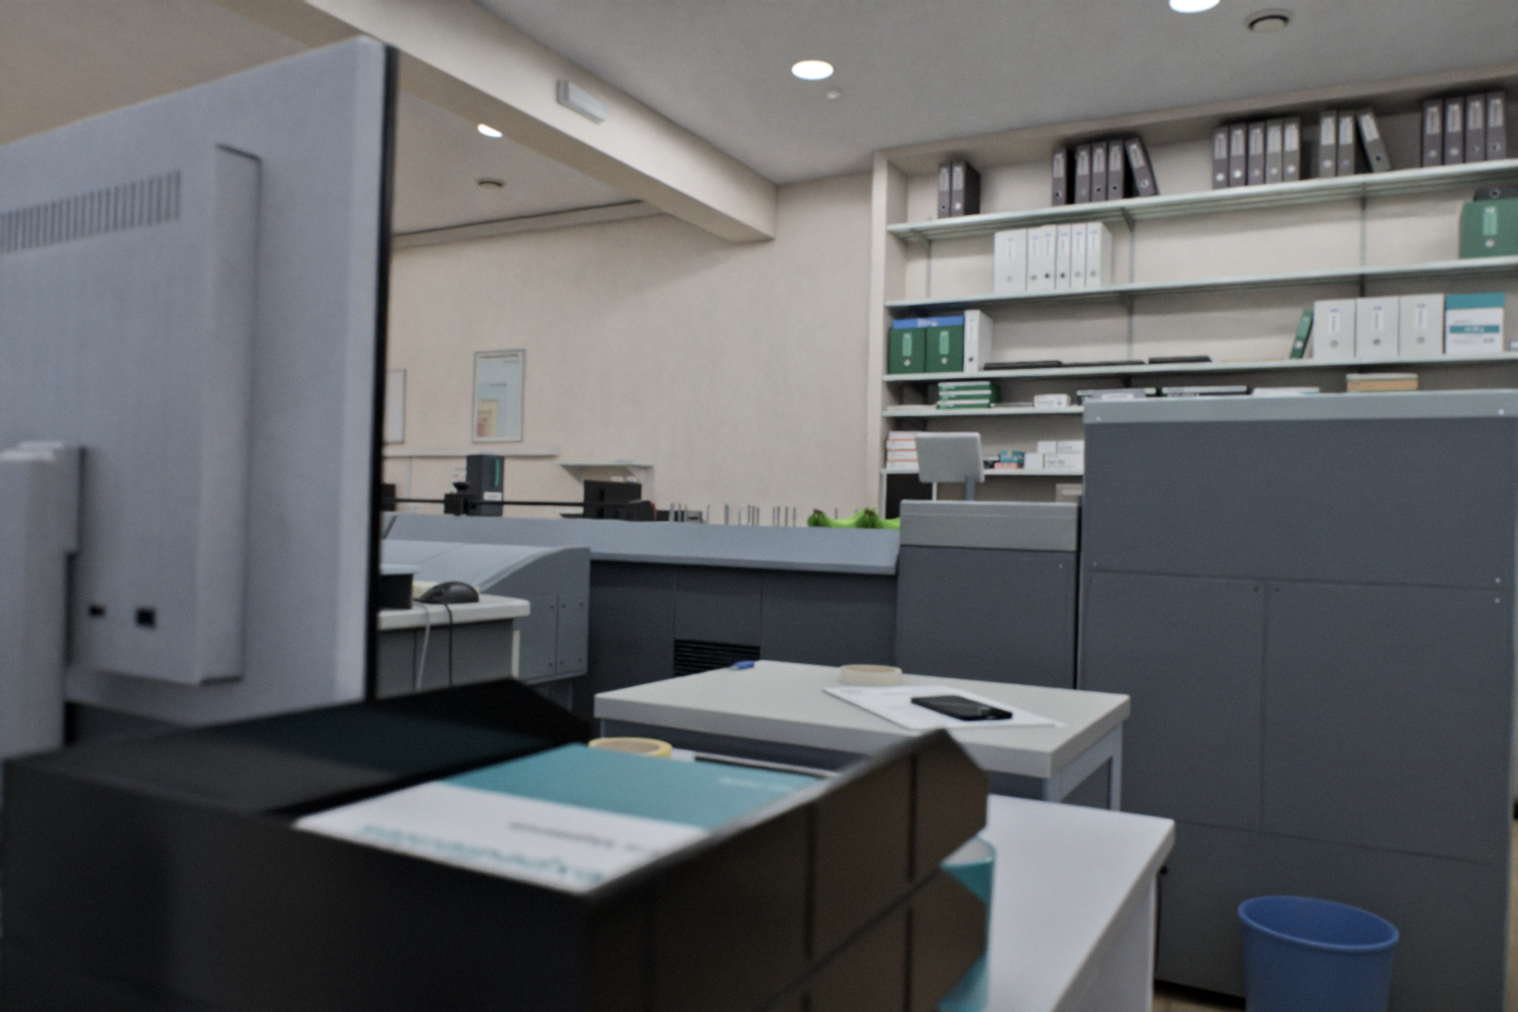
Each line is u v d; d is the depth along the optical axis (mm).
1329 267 5762
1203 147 6072
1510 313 5375
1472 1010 2287
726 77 5573
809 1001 380
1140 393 5889
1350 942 2281
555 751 641
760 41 5140
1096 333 6328
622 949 282
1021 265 6209
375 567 545
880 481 6587
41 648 584
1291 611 2469
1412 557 2358
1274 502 2490
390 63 546
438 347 8757
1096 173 6018
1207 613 2553
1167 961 2578
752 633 3272
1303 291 5819
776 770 629
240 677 566
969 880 640
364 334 536
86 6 4927
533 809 513
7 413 644
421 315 8854
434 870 291
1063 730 1309
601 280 8009
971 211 6501
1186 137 6051
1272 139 5606
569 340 8135
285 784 492
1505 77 5109
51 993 372
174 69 5633
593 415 8016
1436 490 2340
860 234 7044
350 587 532
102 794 360
